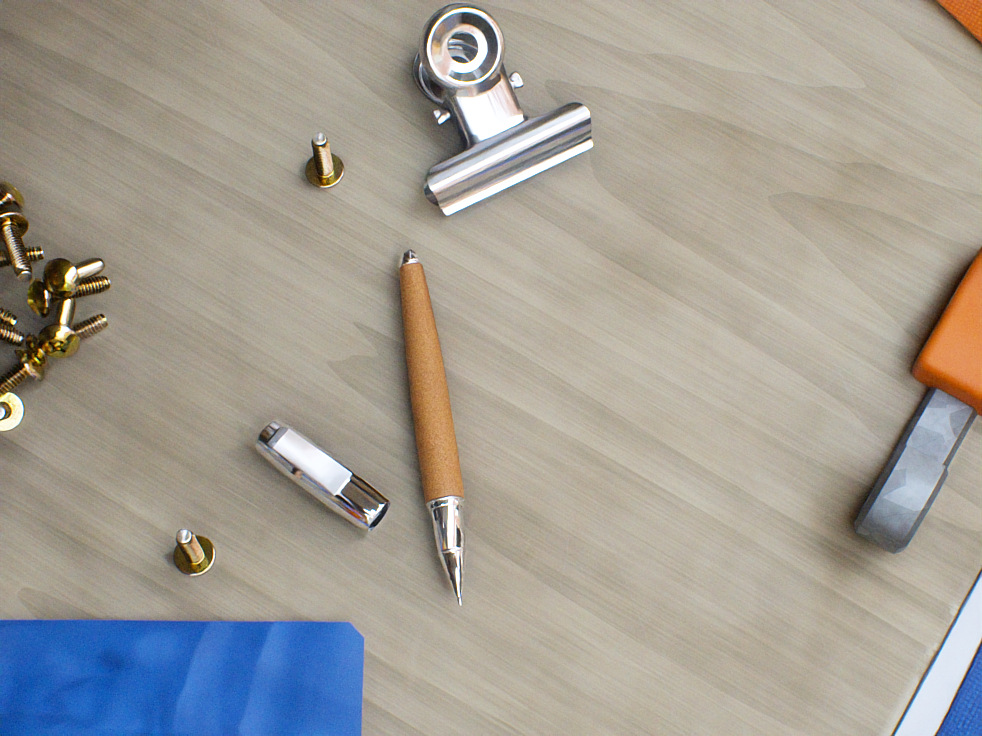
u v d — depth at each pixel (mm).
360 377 681
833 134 713
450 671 647
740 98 718
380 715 642
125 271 693
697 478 670
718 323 689
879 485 636
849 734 641
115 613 653
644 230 700
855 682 647
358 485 653
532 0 731
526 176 698
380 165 708
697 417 677
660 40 726
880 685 647
